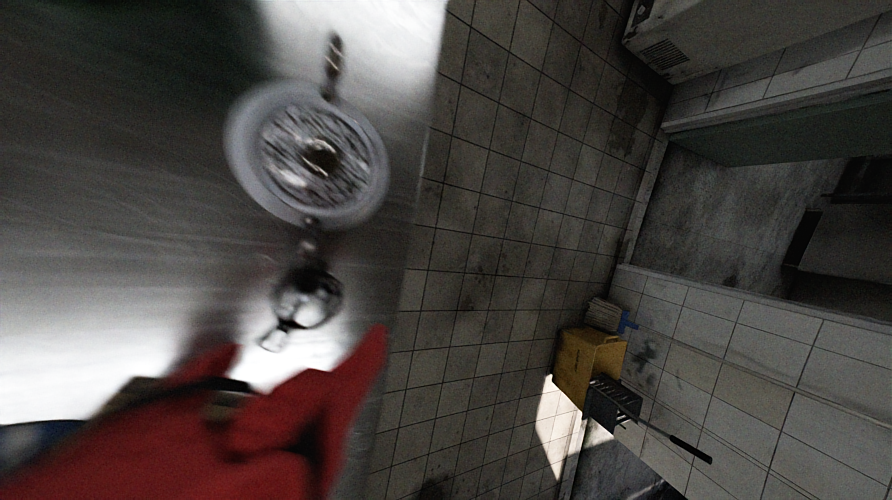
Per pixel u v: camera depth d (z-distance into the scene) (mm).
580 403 1554
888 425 1075
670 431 1585
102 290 183
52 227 170
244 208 204
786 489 1272
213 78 185
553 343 1753
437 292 1252
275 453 72
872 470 1131
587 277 1777
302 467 74
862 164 3489
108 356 191
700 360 1496
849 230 3029
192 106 183
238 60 188
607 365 1702
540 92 1288
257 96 146
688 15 1206
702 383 1485
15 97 158
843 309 3465
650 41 1359
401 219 261
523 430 1785
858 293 3406
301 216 162
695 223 2278
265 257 216
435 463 1472
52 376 184
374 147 171
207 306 207
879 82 1223
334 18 207
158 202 185
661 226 2057
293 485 72
